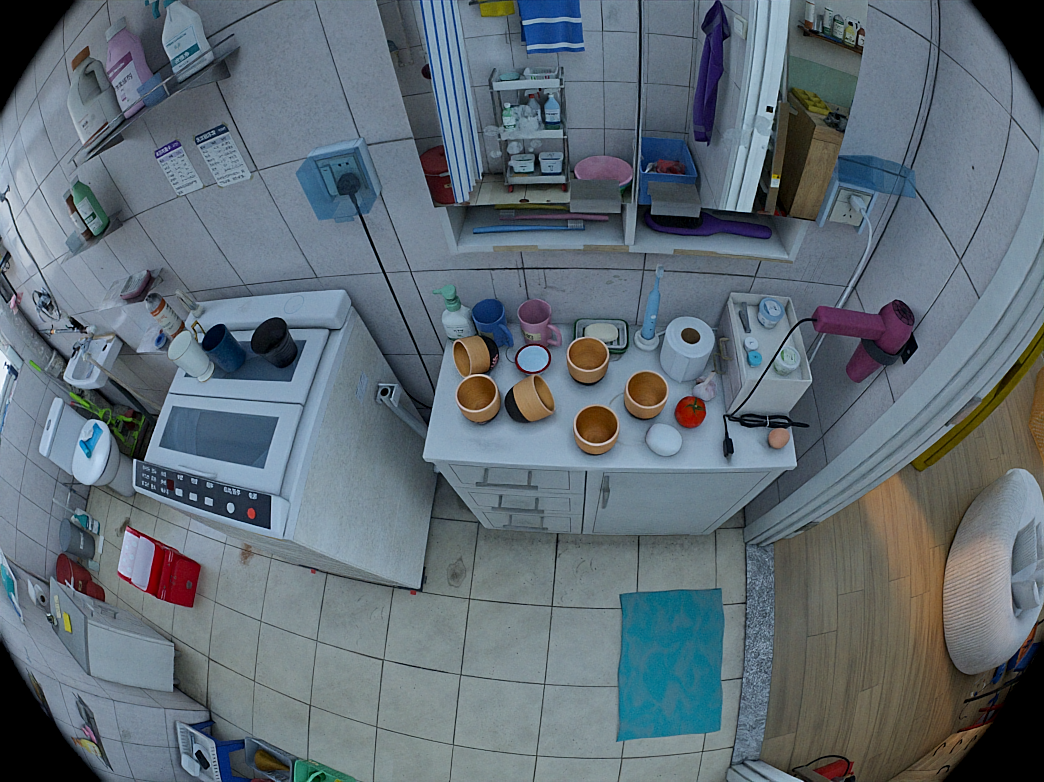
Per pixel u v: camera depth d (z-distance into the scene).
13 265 0.880
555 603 1.487
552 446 0.935
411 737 1.233
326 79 0.580
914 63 0.351
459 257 0.939
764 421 0.900
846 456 0.858
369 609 1.520
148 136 0.609
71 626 0.767
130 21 0.324
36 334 1.342
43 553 1.245
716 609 1.385
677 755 1.103
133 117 0.461
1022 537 0.755
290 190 0.788
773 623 1.319
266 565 1.629
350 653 1.425
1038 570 0.632
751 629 1.326
